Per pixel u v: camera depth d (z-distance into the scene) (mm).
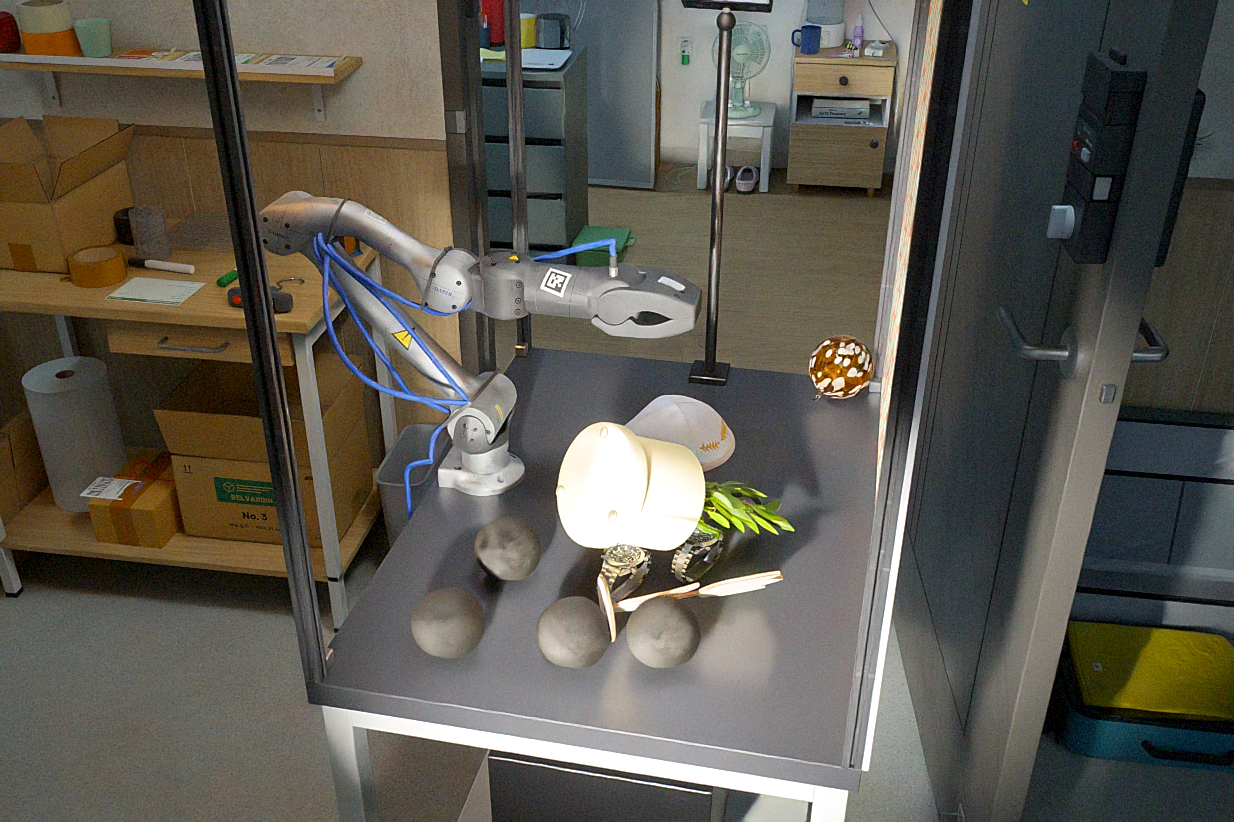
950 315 2109
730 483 1557
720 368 1937
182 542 2562
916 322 963
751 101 5135
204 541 2566
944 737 2064
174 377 2804
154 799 2139
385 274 2582
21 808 2121
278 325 2150
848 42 4885
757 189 5006
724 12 1656
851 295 4063
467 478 1638
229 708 2339
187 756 2229
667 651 1297
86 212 2357
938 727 2111
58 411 2536
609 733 1252
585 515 1383
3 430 2621
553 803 1566
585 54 3942
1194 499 2485
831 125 4774
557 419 1816
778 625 1397
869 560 1079
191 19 2376
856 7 4882
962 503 1985
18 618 2576
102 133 2465
